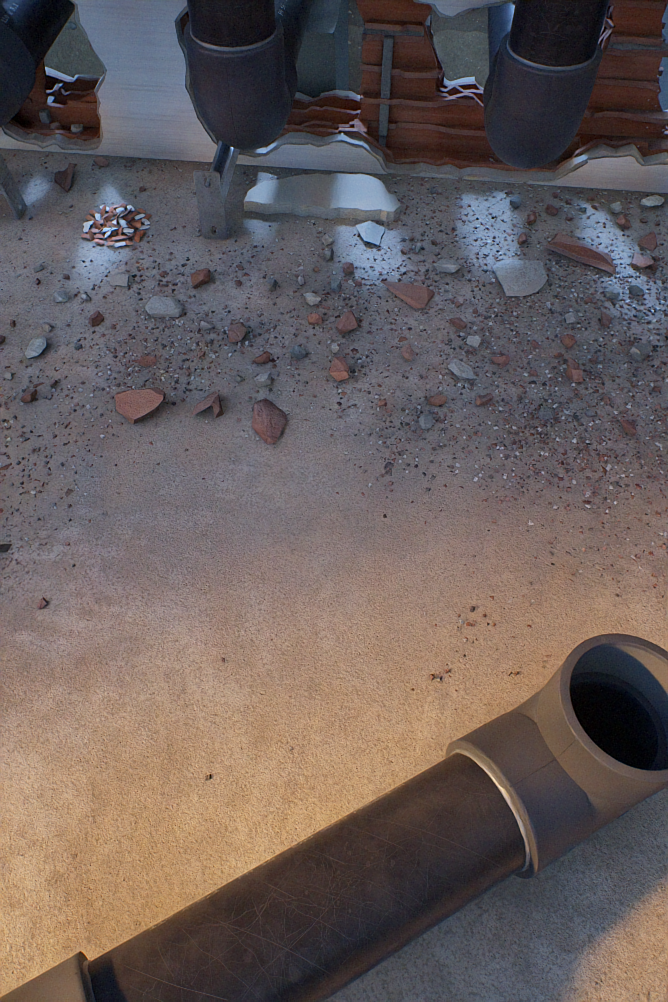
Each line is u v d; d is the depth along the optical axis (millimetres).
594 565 900
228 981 533
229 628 850
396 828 610
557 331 1118
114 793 750
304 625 853
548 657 834
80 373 1065
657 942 682
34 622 852
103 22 1174
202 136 1315
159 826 733
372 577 888
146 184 1316
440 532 923
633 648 666
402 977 666
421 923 592
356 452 991
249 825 734
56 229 1244
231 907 569
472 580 887
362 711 798
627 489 961
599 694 722
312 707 800
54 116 1388
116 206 1272
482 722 793
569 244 1200
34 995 525
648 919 693
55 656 829
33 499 945
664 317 1140
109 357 1083
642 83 1232
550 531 926
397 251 1221
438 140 1353
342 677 819
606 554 908
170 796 749
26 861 715
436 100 1282
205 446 994
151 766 765
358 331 1115
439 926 688
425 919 593
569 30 887
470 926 688
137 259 1204
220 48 943
